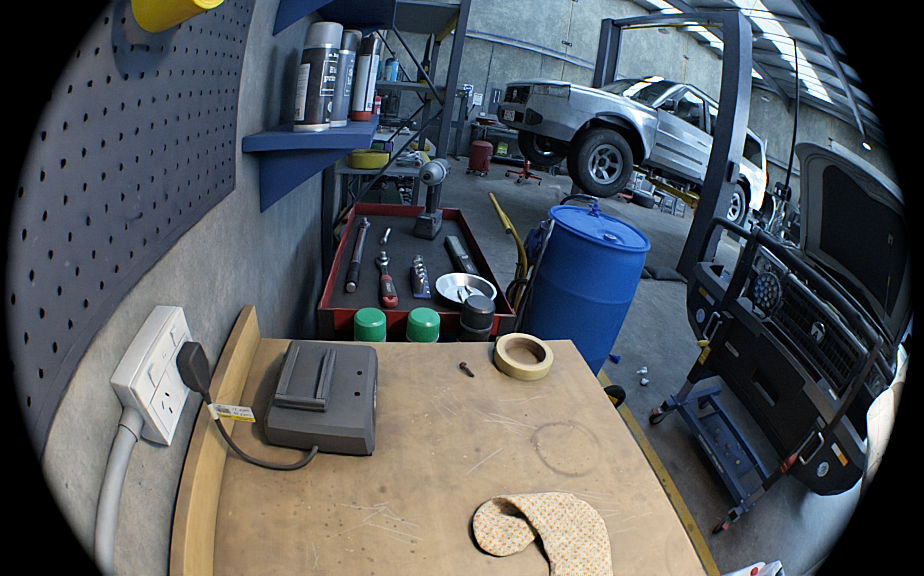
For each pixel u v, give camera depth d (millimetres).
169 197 241
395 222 1309
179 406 239
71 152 78
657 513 353
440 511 356
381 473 391
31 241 52
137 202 184
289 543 274
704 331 1465
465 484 395
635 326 2562
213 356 405
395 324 747
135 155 165
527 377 578
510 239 3743
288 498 326
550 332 1565
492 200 1572
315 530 300
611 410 536
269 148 469
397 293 879
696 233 3476
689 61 7622
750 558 744
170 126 210
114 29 61
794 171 7195
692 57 7534
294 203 909
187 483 234
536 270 1211
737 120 2577
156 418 191
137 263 196
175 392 235
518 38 7029
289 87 644
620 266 1343
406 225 1296
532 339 646
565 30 6993
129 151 154
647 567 277
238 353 443
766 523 901
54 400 69
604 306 1427
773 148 8017
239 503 295
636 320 2647
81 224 110
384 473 392
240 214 502
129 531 112
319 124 498
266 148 468
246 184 510
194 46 193
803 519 772
